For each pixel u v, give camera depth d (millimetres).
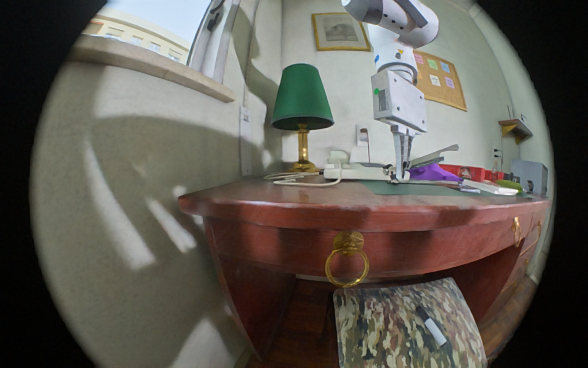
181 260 238
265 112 609
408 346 126
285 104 483
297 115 464
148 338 96
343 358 161
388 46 155
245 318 324
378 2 70
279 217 165
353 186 257
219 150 359
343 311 283
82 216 58
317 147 813
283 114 486
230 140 401
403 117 187
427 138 629
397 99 178
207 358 205
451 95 489
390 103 177
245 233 228
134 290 119
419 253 164
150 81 138
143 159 165
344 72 683
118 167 121
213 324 280
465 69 356
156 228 191
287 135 841
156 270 175
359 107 710
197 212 199
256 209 170
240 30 322
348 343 192
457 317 119
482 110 395
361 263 190
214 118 325
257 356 366
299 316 663
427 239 158
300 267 215
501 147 362
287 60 743
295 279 947
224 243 245
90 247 64
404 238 168
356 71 663
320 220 154
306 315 668
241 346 373
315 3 560
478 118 435
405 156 227
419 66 519
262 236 221
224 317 332
